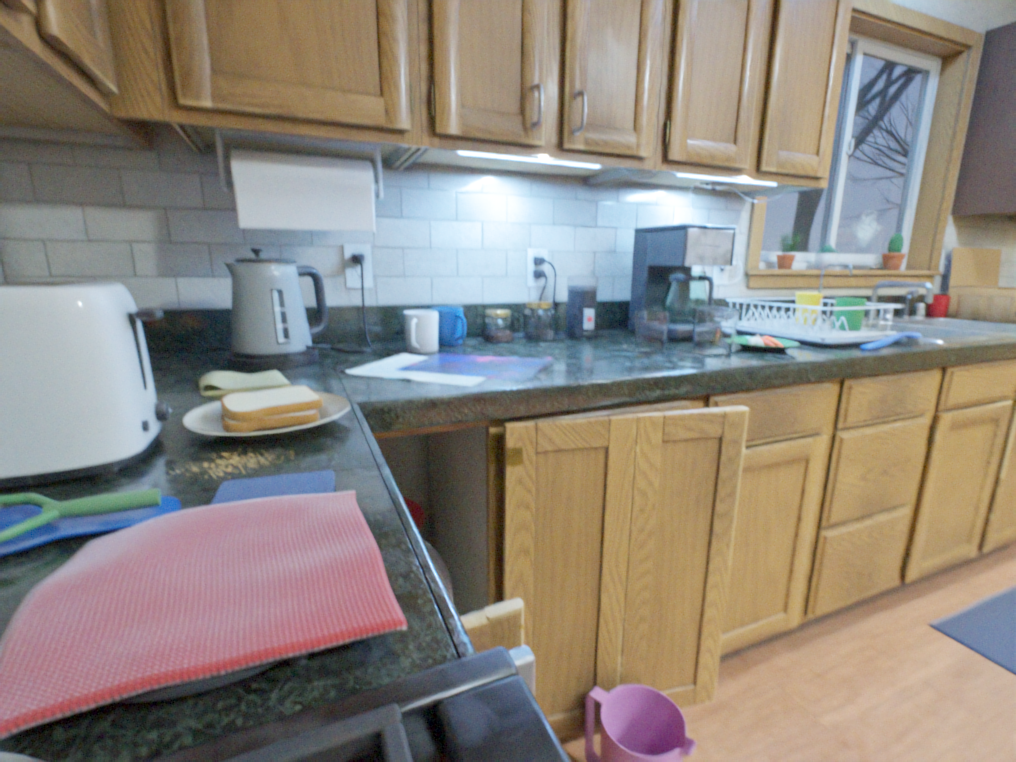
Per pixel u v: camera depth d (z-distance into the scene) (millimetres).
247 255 1245
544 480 949
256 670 256
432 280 1441
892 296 2282
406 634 300
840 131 2125
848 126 2097
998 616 1679
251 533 366
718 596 1117
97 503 408
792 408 1234
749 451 1204
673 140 1290
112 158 1103
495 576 1012
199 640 259
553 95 1162
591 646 1066
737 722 1285
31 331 459
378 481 510
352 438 634
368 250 1350
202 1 863
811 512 1354
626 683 1106
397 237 1378
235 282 1010
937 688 1394
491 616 625
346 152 1239
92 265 1129
